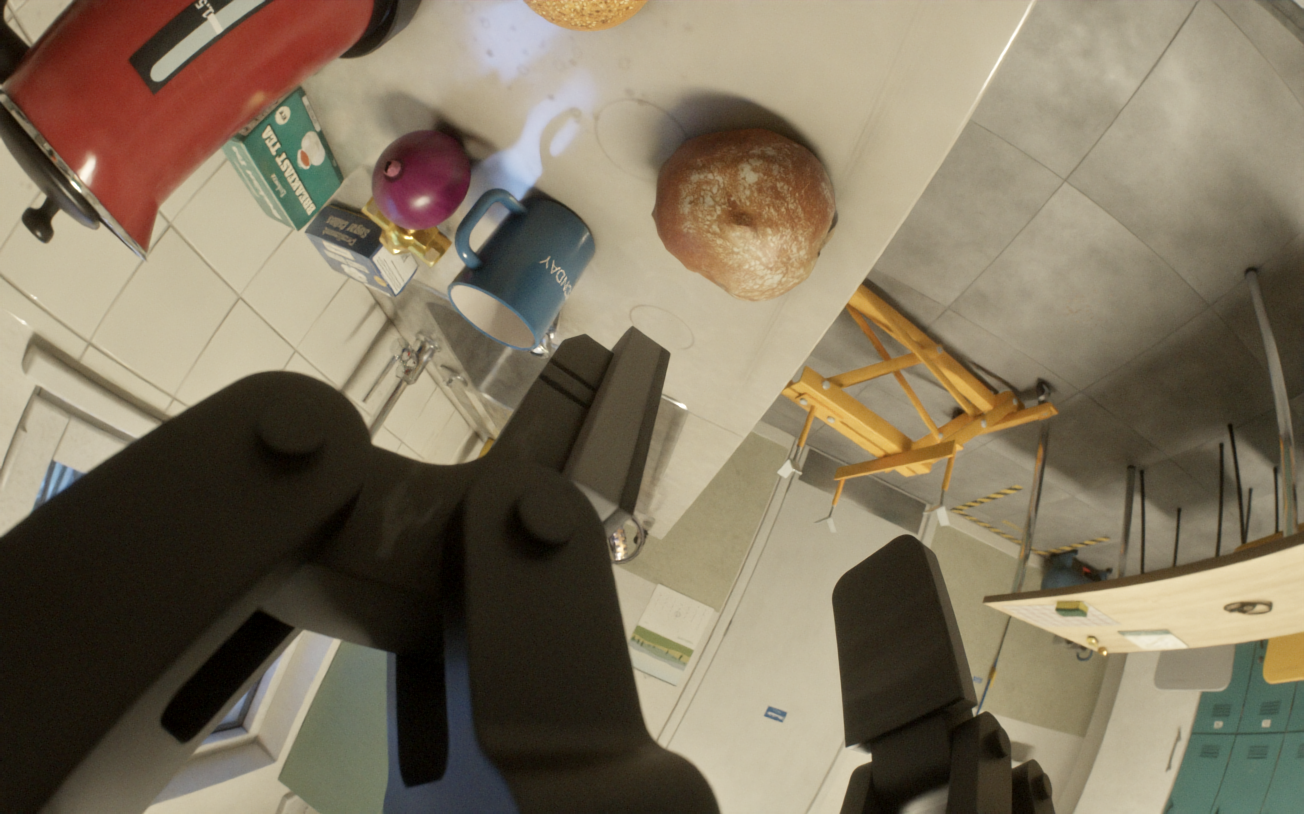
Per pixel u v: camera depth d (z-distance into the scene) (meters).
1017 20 0.120
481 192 0.397
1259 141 0.377
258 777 0.860
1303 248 0.406
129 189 0.145
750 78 0.211
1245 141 0.409
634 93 0.249
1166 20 0.383
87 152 0.113
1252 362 0.721
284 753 0.973
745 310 0.381
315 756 1.002
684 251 0.258
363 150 0.409
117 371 0.374
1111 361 1.130
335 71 0.317
